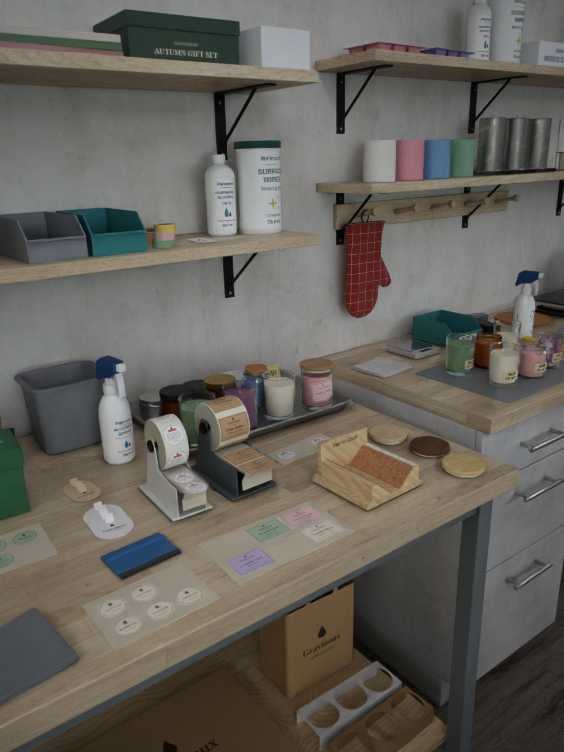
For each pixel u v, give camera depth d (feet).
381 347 6.504
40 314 4.544
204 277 5.268
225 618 2.746
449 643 5.563
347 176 5.909
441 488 3.727
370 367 5.831
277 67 4.265
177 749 4.549
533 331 6.925
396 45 5.151
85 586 2.952
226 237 4.731
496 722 5.677
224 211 4.733
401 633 6.074
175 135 4.814
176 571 3.036
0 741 2.241
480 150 6.352
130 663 2.500
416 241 6.682
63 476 3.999
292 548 3.189
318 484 3.812
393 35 5.820
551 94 7.424
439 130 6.477
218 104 4.939
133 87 4.420
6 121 4.112
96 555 3.183
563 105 7.614
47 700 2.333
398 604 6.015
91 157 4.485
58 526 3.448
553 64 6.409
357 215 5.953
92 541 3.302
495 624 5.653
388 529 3.333
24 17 4.029
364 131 5.897
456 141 6.014
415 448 4.132
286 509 3.550
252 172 4.714
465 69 5.561
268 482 3.803
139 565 3.068
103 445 4.110
